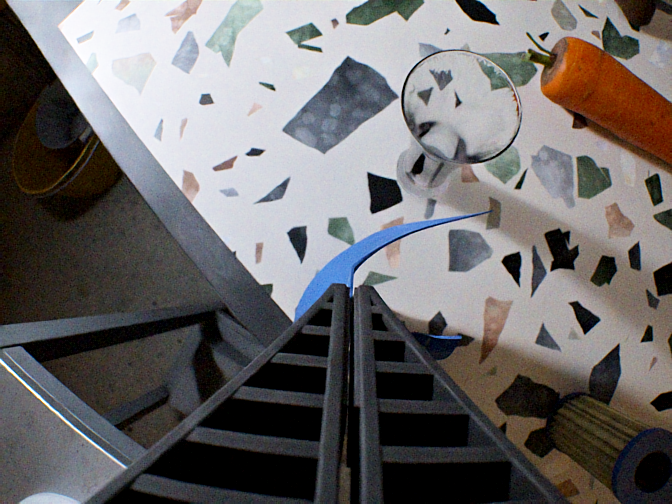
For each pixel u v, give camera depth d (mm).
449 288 328
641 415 312
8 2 371
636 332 318
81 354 1244
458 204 332
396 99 340
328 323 107
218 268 338
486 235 330
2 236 1287
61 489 321
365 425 68
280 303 332
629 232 325
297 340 95
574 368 319
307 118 342
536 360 321
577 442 261
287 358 85
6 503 321
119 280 1257
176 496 51
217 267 338
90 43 357
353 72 343
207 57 350
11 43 950
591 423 261
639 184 328
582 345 320
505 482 62
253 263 335
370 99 341
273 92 345
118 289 1255
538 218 329
